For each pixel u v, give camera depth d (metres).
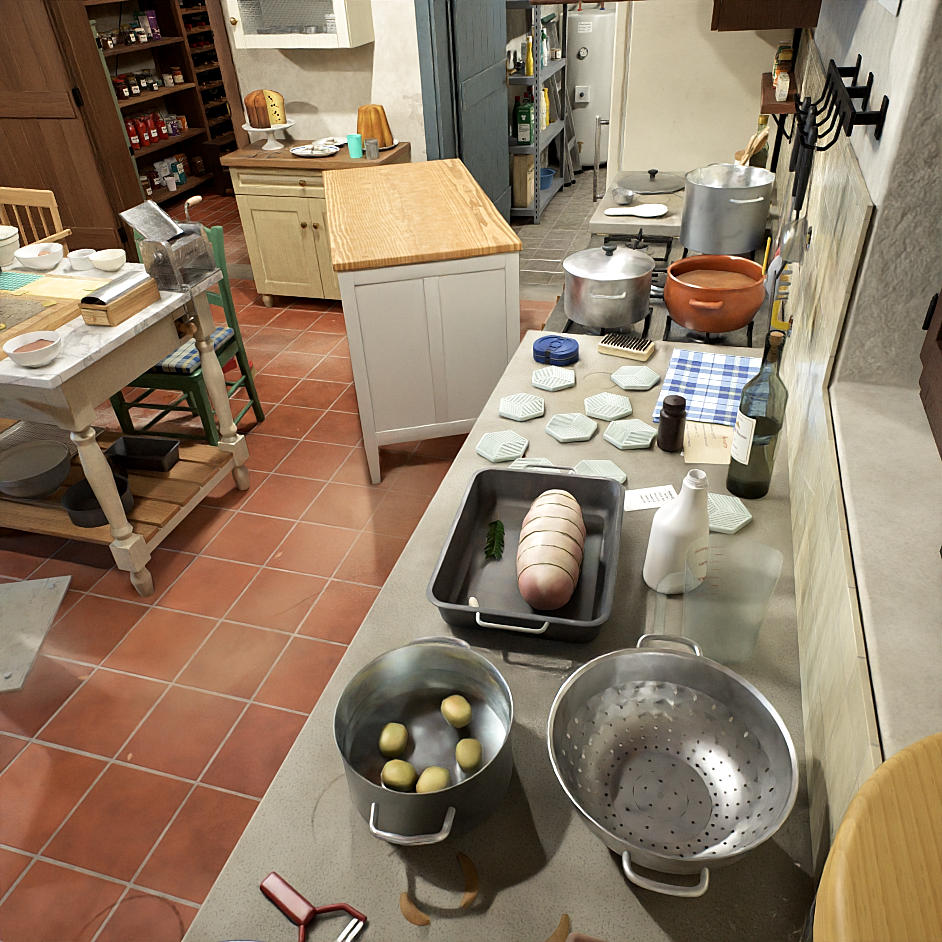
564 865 0.843
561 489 1.345
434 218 2.811
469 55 4.223
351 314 2.584
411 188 3.164
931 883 0.120
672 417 1.442
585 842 0.863
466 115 4.299
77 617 2.479
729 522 1.288
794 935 0.779
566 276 1.984
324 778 0.945
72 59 4.481
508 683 1.048
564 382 1.720
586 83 6.313
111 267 2.587
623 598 1.171
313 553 2.676
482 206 2.905
